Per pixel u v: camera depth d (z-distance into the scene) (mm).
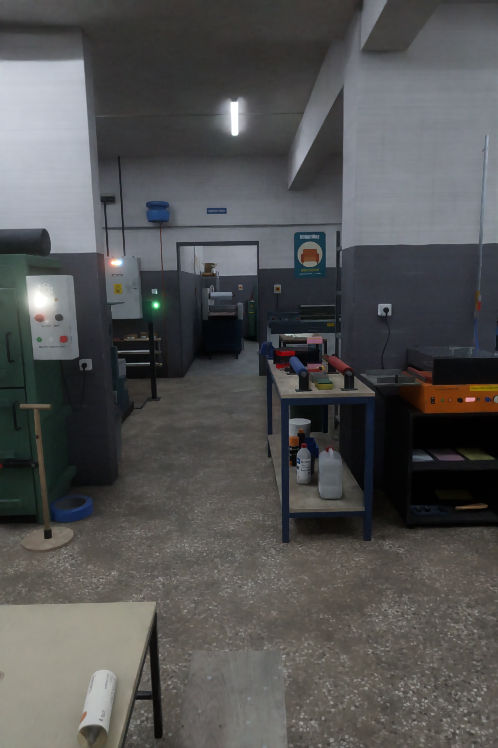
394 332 3420
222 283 13717
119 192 7707
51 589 2500
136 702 1811
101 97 5196
